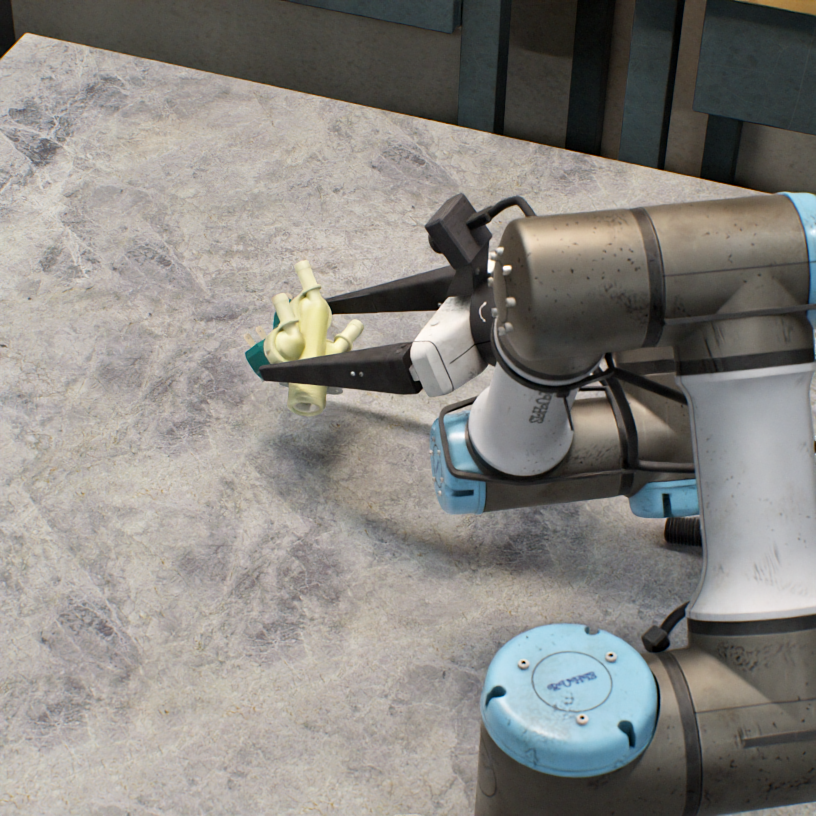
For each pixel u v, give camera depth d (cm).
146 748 128.4
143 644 134.9
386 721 130.5
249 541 142.3
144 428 150.8
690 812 108.1
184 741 128.9
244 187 174.1
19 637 135.1
